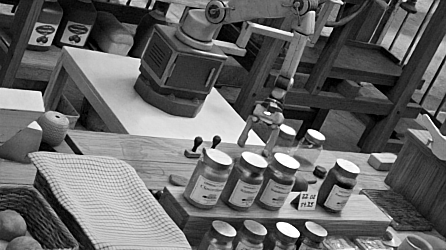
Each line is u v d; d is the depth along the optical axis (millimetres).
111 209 2588
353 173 2992
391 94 5634
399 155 3656
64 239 2454
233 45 3720
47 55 4414
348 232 3080
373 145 5701
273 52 4942
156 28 3578
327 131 6432
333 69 5315
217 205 2797
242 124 3743
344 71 5365
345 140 6425
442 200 3511
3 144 2770
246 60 5156
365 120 6799
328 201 3016
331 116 6679
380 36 6843
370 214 3137
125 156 3083
